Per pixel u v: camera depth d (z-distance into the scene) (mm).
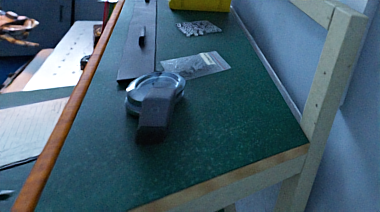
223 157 272
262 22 687
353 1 339
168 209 232
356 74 357
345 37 289
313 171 355
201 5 666
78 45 1118
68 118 274
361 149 338
